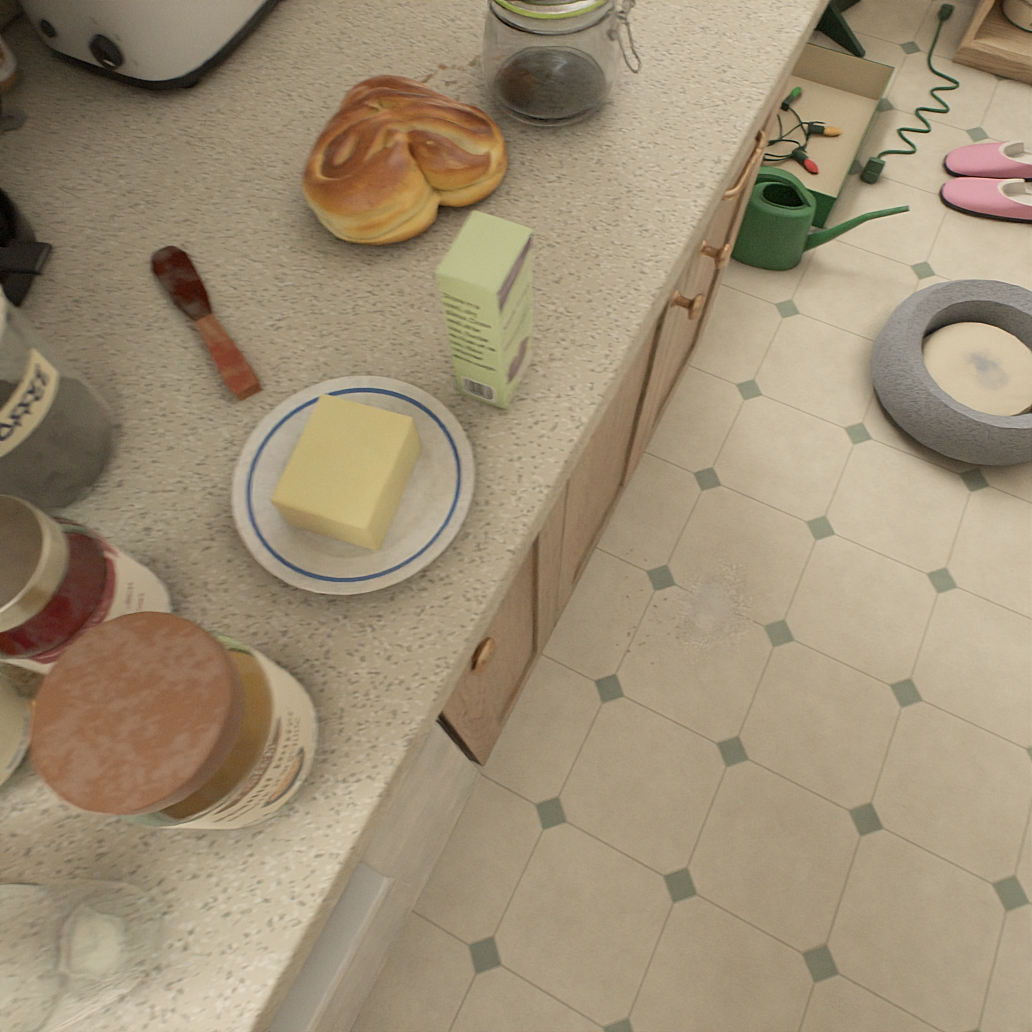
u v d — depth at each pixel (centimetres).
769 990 114.1
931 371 148.9
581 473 79.8
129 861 39.5
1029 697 130.0
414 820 76.1
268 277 54.5
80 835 40.1
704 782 125.8
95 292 54.3
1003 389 146.0
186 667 30.3
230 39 62.2
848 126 183.6
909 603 137.0
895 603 137.1
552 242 55.2
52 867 39.5
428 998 114.7
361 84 56.3
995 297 150.2
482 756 109.6
